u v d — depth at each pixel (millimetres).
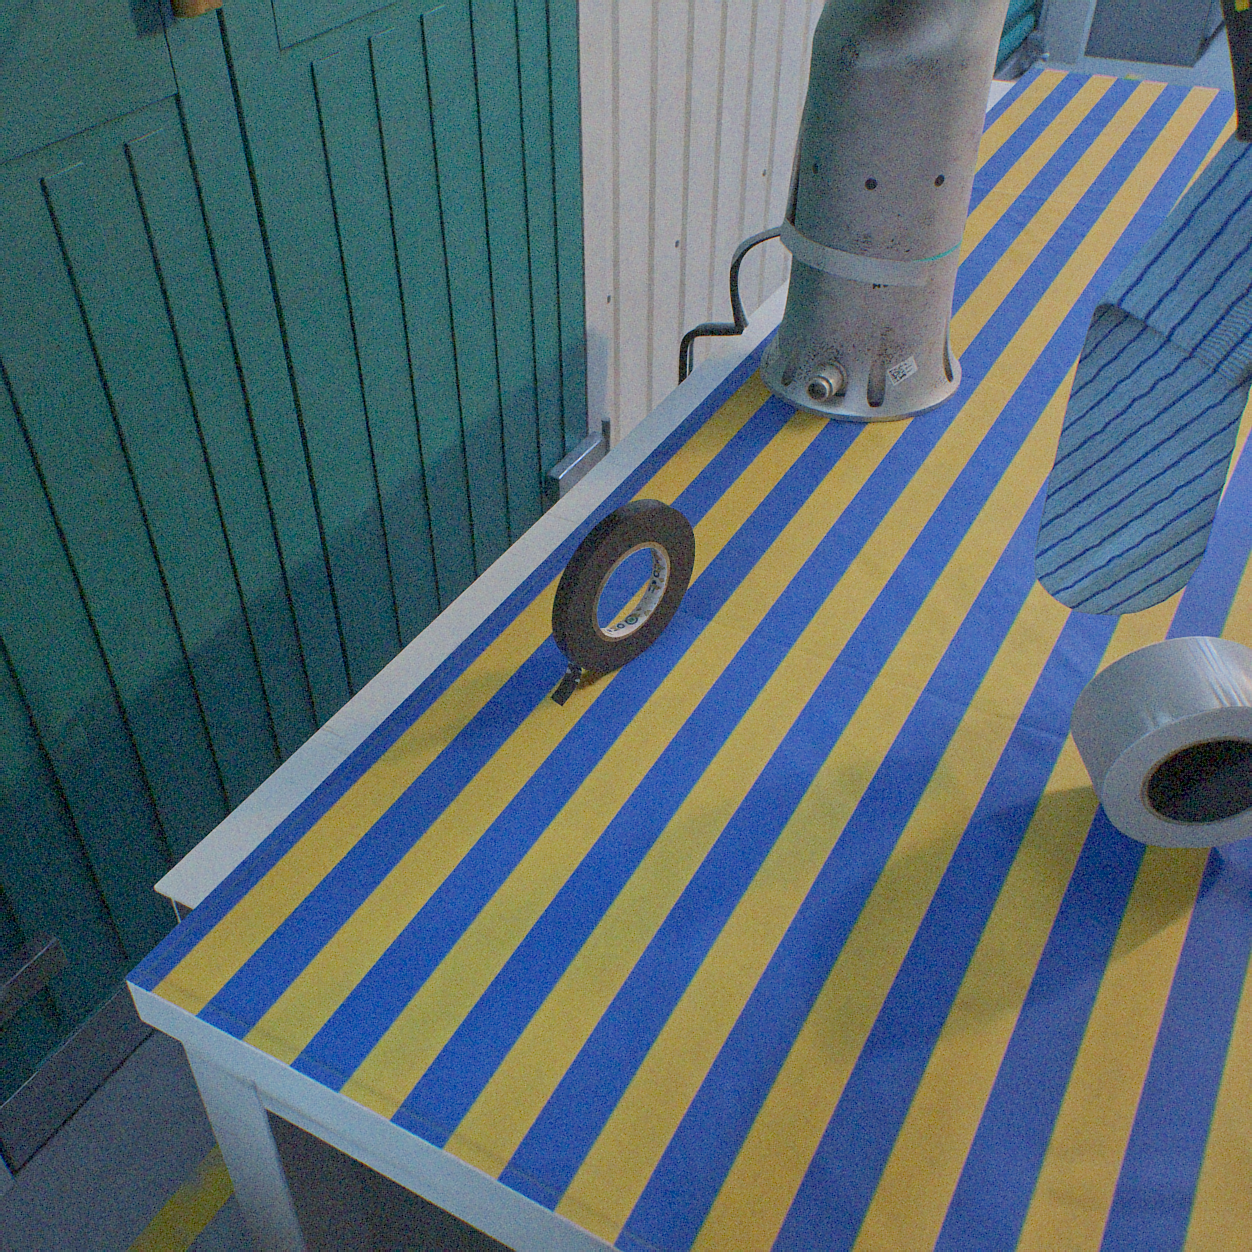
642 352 2046
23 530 1118
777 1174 571
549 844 712
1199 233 600
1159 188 1370
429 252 1483
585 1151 580
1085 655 824
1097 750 680
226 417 1278
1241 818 690
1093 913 674
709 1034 622
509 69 1511
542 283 1709
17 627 1141
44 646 1173
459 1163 580
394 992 643
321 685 1558
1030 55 3921
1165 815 689
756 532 930
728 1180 569
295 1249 794
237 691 1431
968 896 682
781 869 697
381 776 753
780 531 930
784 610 863
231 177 1190
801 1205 561
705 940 663
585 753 765
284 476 1379
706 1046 618
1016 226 1311
